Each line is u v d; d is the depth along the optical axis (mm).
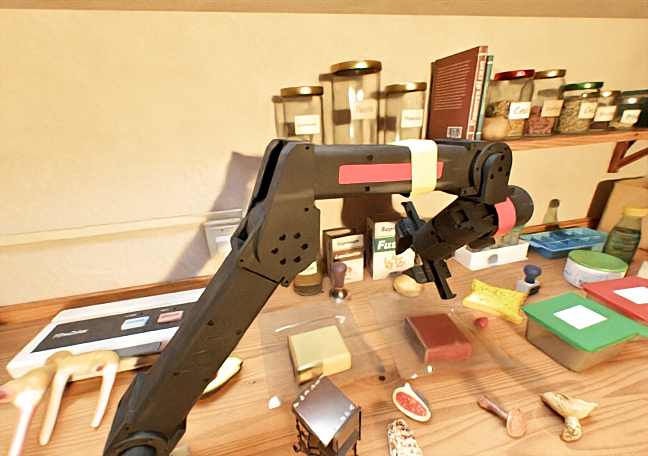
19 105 528
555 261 784
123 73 545
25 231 605
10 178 565
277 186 214
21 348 574
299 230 233
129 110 568
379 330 568
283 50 590
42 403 454
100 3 491
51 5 483
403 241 476
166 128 594
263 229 221
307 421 318
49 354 469
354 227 779
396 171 269
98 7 499
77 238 632
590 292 548
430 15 629
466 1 598
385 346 528
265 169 268
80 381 490
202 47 558
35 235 597
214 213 664
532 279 639
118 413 285
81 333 513
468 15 645
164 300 597
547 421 388
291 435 388
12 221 593
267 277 259
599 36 736
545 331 542
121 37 525
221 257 680
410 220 460
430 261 427
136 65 545
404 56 648
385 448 367
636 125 758
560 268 749
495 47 686
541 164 843
